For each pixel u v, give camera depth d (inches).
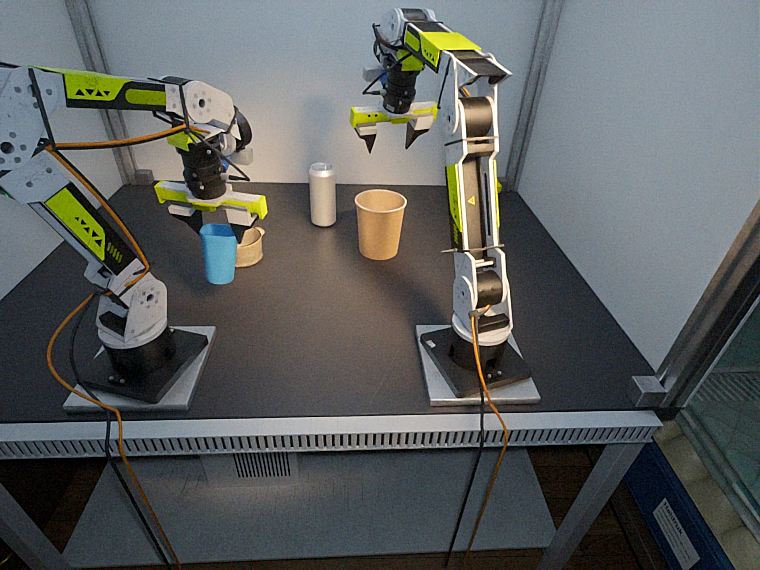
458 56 23.74
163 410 25.89
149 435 24.75
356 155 52.97
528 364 30.50
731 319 23.70
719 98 25.20
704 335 24.30
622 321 34.07
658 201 30.14
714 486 30.93
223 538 41.94
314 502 45.16
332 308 34.60
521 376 28.11
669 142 29.11
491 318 27.00
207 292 35.57
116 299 25.02
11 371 27.95
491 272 27.04
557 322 34.41
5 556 41.08
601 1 36.97
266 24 44.52
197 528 42.57
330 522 43.59
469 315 25.90
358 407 26.84
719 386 34.25
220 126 26.79
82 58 43.89
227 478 45.01
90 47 43.44
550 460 60.48
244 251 37.65
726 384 34.48
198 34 44.68
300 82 47.87
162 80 23.29
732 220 24.33
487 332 26.87
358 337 31.98
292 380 28.37
